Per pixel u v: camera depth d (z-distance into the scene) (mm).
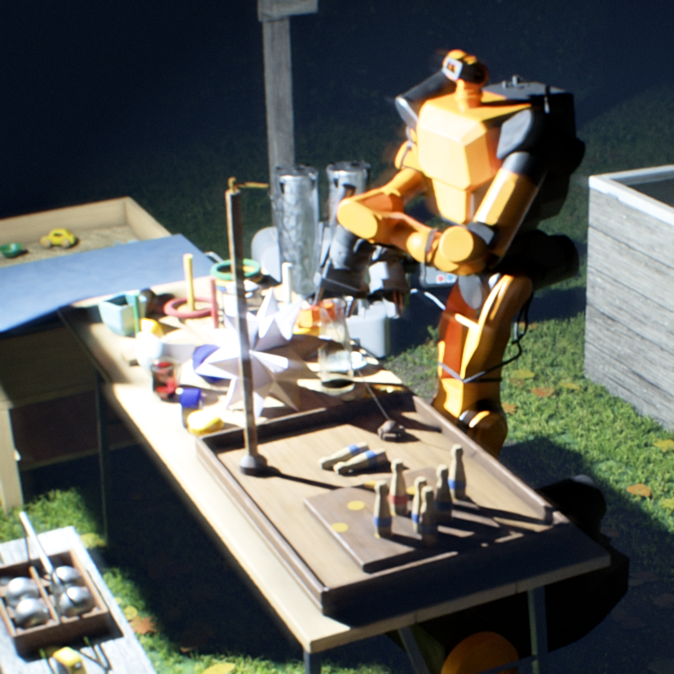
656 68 9357
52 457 4331
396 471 2668
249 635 3729
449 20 8670
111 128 7899
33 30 7420
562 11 9034
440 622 3451
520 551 2635
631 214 4708
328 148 7899
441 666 3446
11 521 4205
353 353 3418
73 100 7713
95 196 7179
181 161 7695
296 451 2976
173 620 3757
